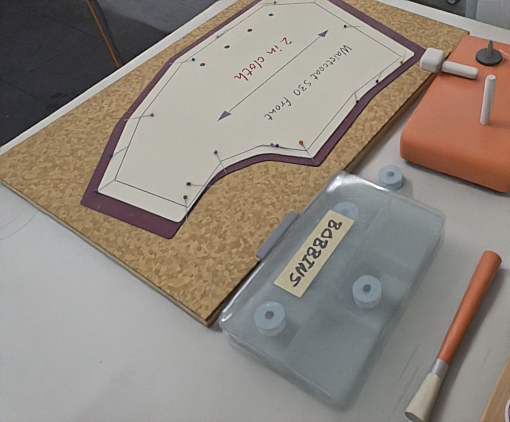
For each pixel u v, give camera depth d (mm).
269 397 367
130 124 533
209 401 367
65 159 507
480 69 536
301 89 559
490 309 403
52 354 395
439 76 532
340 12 654
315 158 494
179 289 411
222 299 403
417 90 559
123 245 440
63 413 368
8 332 408
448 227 453
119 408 368
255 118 532
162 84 573
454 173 478
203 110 543
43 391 378
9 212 483
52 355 394
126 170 492
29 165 504
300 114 533
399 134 530
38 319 413
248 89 562
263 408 363
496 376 371
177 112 542
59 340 401
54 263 446
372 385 369
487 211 463
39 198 477
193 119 534
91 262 445
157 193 472
